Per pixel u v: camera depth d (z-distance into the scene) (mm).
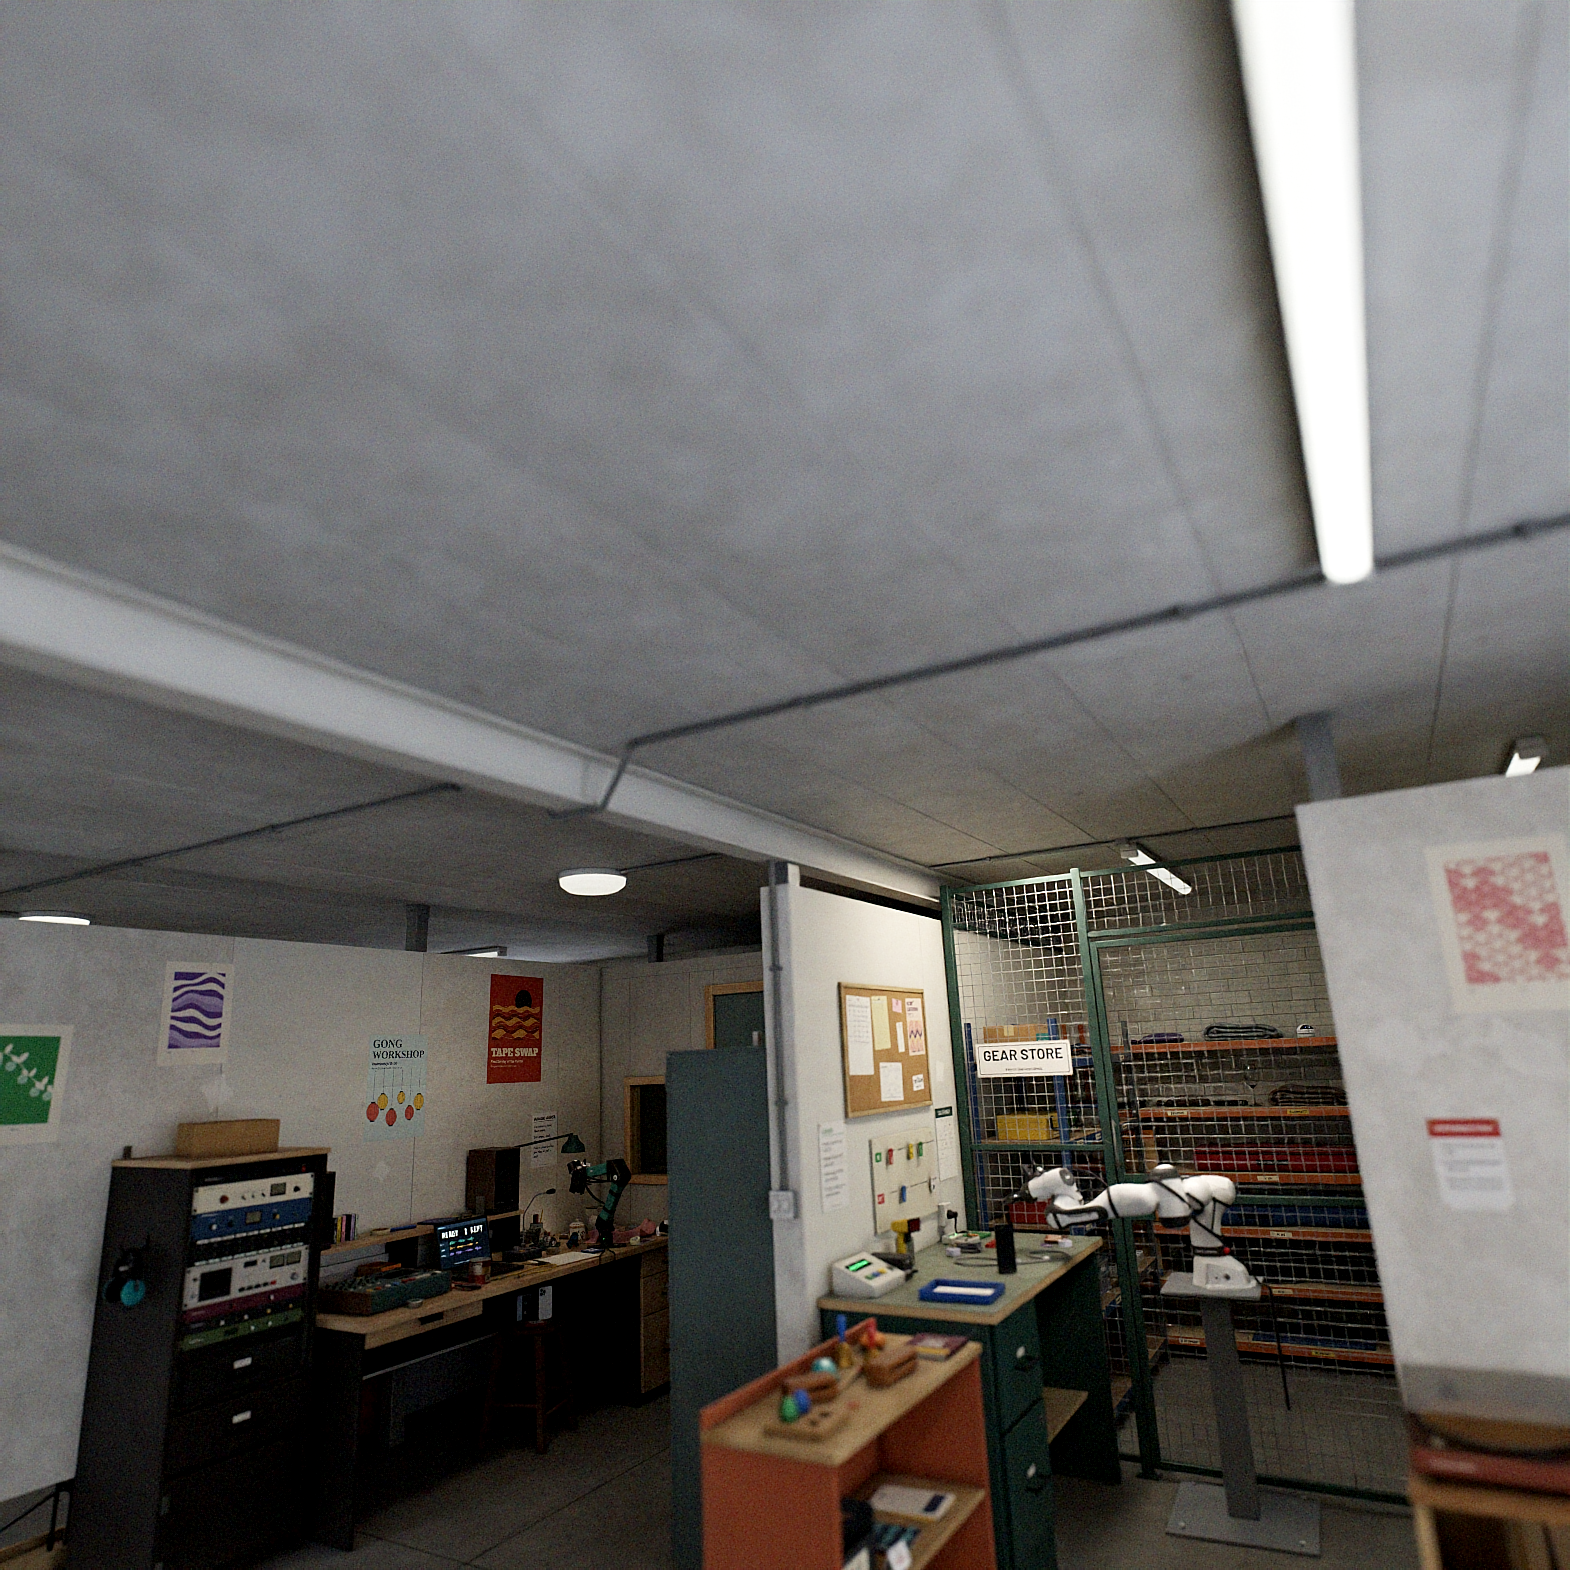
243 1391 3628
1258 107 927
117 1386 3541
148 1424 3412
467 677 2280
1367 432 1495
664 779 3126
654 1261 5322
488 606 1934
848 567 1842
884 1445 2945
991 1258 3817
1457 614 2169
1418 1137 2476
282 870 4307
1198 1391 4937
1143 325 1252
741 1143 3543
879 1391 2516
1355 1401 4702
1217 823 4187
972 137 982
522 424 1391
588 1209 5870
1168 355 1309
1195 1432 4423
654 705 2510
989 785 3416
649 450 1463
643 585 1876
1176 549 1828
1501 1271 2342
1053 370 1328
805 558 1801
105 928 3967
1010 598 1999
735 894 5454
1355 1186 5572
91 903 4895
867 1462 2886
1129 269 1160
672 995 6126
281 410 1339
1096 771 3302
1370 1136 2527
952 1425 2860
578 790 2838
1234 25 883
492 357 1257
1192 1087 6094
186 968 4211
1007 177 1029
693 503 1607
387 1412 4701
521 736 2662
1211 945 6205
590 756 2861
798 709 2585
